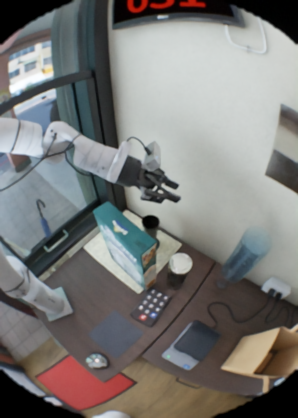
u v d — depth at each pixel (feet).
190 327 1.490
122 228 1.547
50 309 1.606
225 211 1.770
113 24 0.860
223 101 1.101
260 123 1.013
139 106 1.641
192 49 0.911
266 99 0.854
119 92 1.660
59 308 1.742
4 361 1.703
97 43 1.131
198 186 1.823
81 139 1.198
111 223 1.588
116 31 1.055
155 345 1.594
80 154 1.211
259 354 0.841
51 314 1.750
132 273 1.990
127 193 2.832
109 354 1.492
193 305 1.933
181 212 2.257
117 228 1.549
